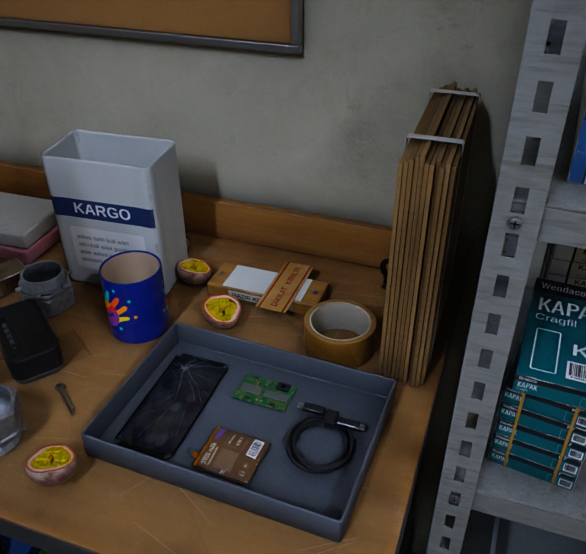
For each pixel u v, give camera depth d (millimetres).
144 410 794
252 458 726
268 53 943
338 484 707
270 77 962
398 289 758
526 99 457
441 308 897
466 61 855
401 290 762
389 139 950
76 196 930
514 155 481
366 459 695
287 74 950
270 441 756
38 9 1019
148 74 1030
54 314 949
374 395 813
